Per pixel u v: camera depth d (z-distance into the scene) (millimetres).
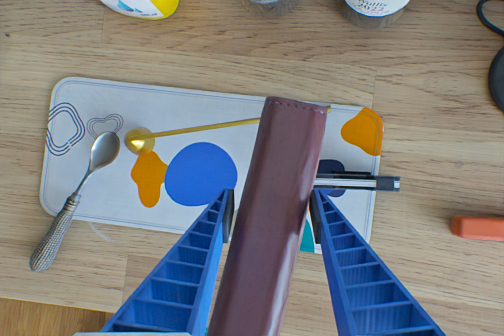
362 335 106
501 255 484
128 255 534
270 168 176
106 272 537
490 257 485
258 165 177
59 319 1413
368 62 502
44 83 549
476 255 487
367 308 115
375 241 499
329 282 144
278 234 172
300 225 175
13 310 1431
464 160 489
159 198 527
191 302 127
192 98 523
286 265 172
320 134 179
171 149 526
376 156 497
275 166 176
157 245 530
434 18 494
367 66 502
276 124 178
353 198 499
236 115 517
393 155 498
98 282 538
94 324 1399
